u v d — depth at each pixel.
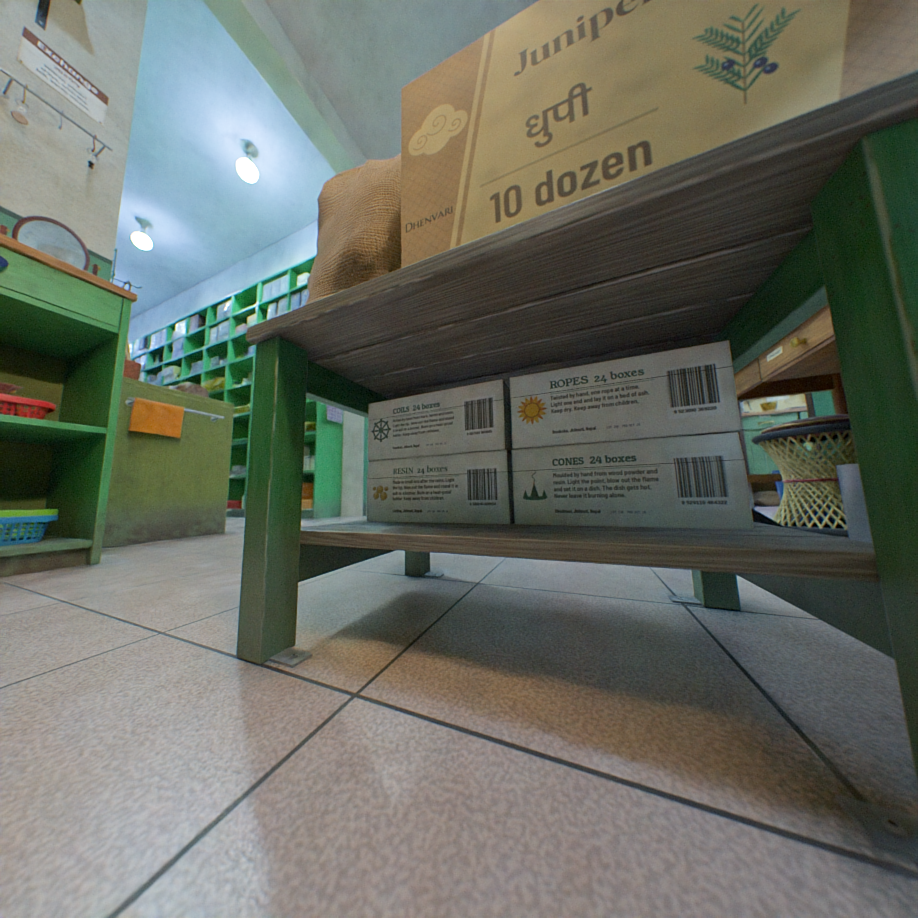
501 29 0.267
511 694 0.255
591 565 0.687
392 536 0.313
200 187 2.678
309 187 2.699
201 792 0.176
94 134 1.156
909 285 0.149
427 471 0.430
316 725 0.225
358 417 2.571
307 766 0.191
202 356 3.351
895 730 0.209
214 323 3.140
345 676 0.286
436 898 0.128
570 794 0.170
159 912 0.125
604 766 0.187
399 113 2.190
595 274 0.264
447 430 0.423
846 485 0.861
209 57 1.891
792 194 0.196
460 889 0.130
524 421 0.378
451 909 0.124
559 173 0.230
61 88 1.084
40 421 0.751
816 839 0.146
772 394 1.365
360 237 0.344
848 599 0.206
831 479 1.045
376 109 2.164
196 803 0.170
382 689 0.265
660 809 0.161
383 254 0.351
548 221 0.222
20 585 0.627
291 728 0.223
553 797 0.168
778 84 0.182
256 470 0.341
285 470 0.348
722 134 0.191
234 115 2.180
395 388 0.537
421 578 0.612
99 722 0.233
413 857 0.142
